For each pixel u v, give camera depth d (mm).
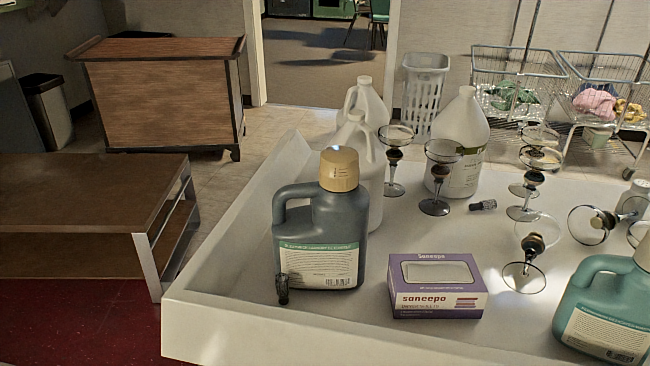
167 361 1633
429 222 1042
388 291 847
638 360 678
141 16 3708
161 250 1940
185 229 2334
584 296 674
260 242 975
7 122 2598
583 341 701
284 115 3714
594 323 676
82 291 1940
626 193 1042
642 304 626
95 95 2670
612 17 2908
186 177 2186
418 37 3267
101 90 2657
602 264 655
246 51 3651
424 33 3242
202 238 2268
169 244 1976
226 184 2735
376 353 663
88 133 3385
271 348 712
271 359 722
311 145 3217
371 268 903
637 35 2929
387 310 805
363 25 6970
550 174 2858
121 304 1875
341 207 735
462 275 778
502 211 1083
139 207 1745
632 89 2423
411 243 974
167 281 1956
